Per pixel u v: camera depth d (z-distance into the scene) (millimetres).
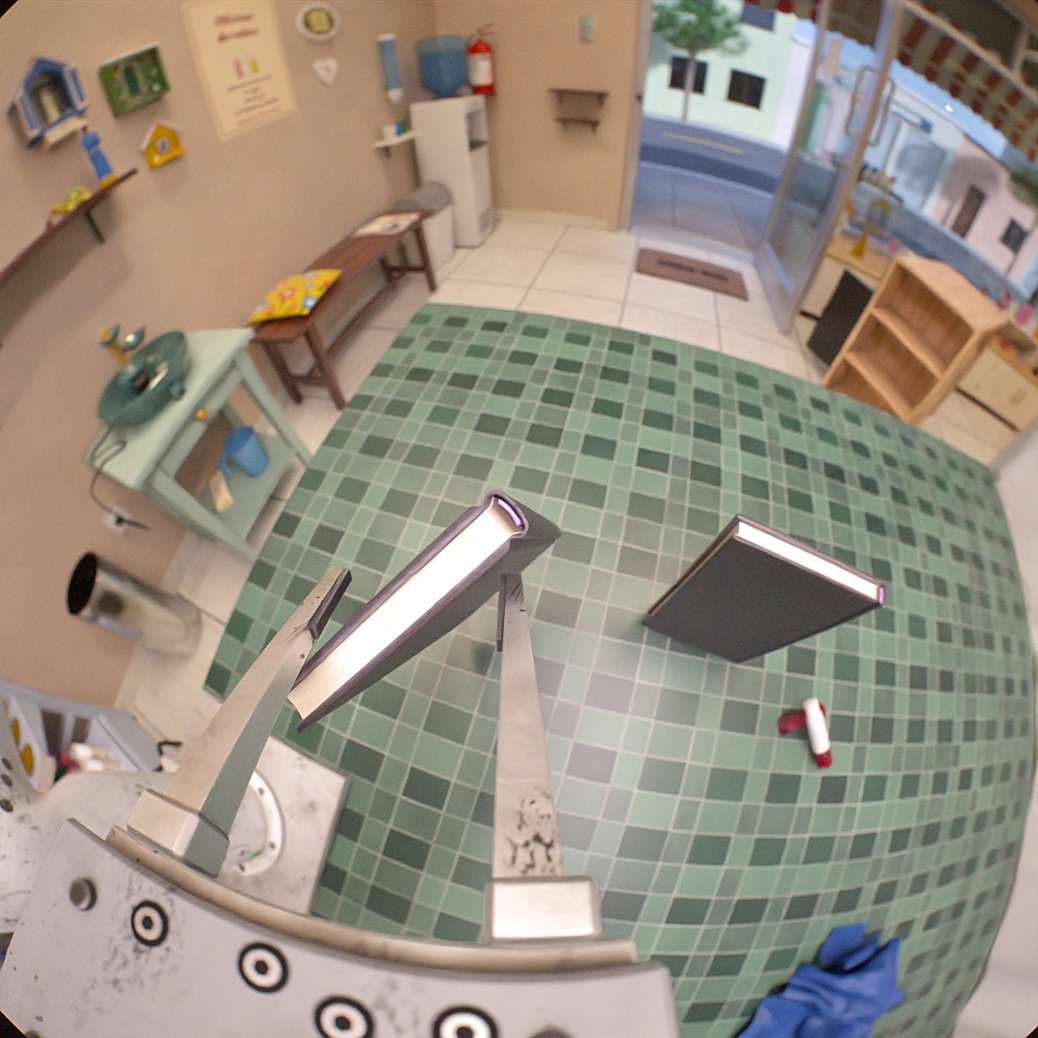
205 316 995
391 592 111
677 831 270
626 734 318
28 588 522
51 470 580
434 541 109
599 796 292
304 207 1201
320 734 317
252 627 367
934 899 154
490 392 515
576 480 445
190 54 351
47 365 492
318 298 1184
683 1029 147
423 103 1344
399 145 1532
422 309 623
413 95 1390
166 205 649
